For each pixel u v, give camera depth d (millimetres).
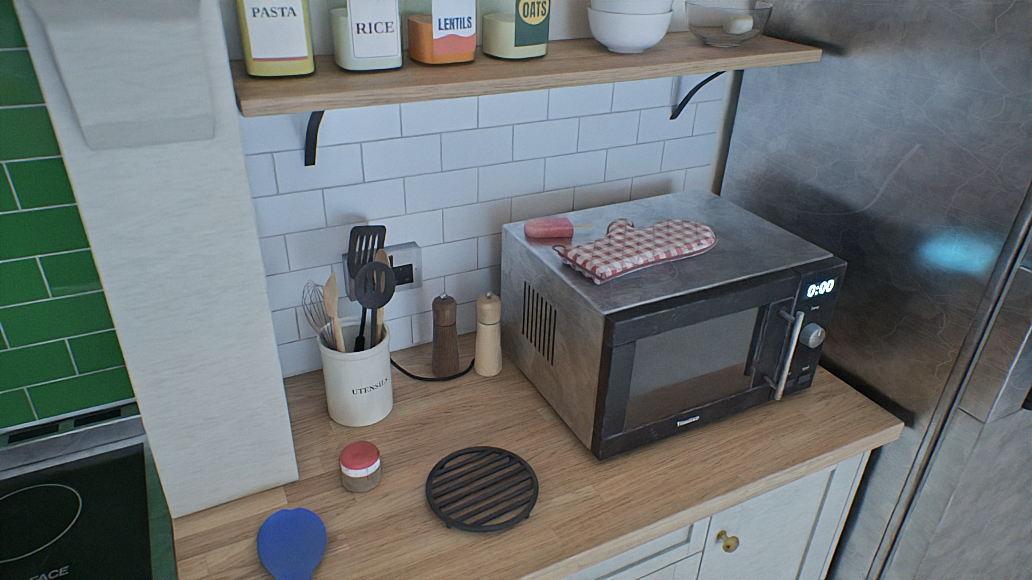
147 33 683
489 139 1338
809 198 1423
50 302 1119
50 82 744
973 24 1086
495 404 1317
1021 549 1623
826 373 1434
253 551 1014
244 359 991
